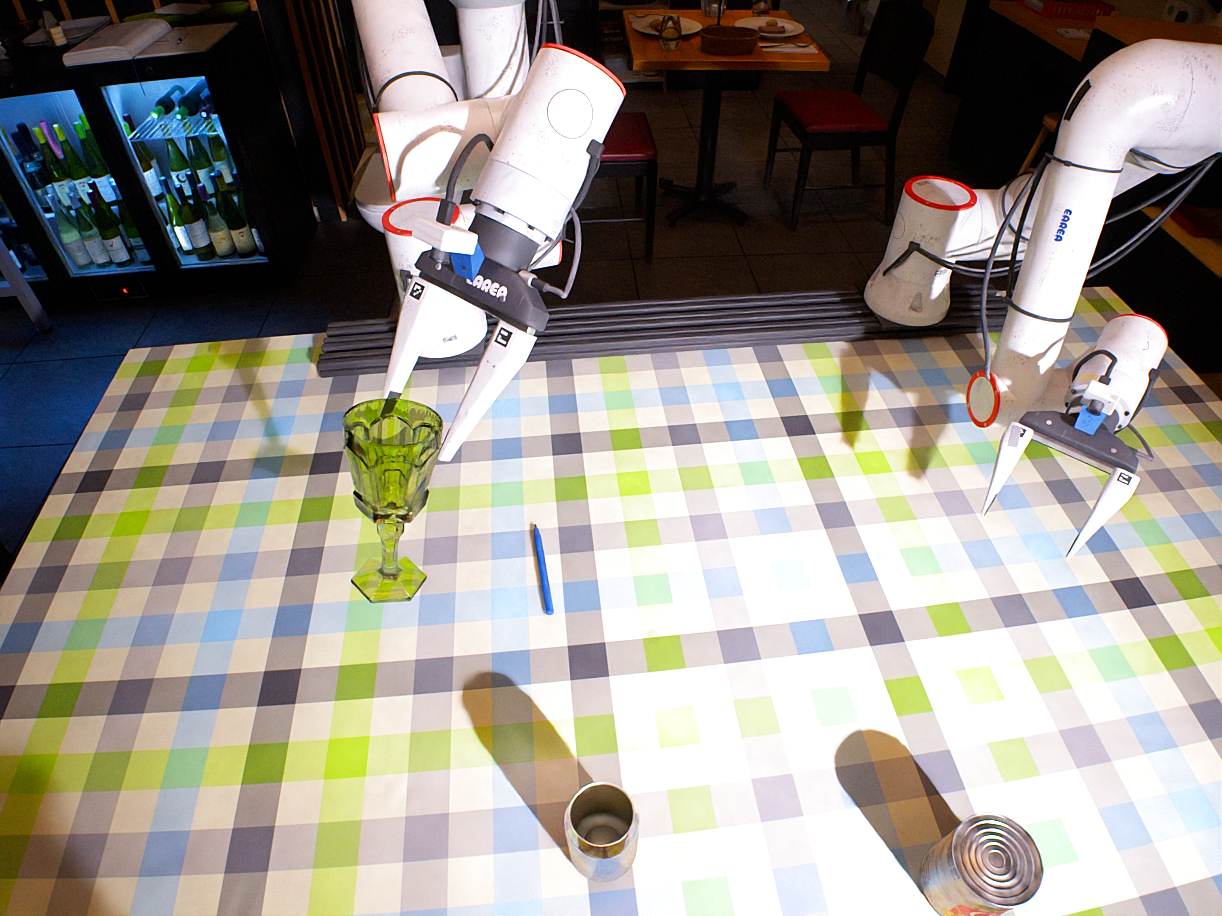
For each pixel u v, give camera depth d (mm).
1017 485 1005
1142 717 757
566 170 565
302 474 1018
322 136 2829
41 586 875
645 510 974
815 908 635
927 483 1008
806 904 638
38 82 2074
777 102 3046
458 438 601
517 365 586
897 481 1011
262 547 926
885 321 1221
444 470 1025
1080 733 747
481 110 630
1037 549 925
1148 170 834
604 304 1262
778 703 780
